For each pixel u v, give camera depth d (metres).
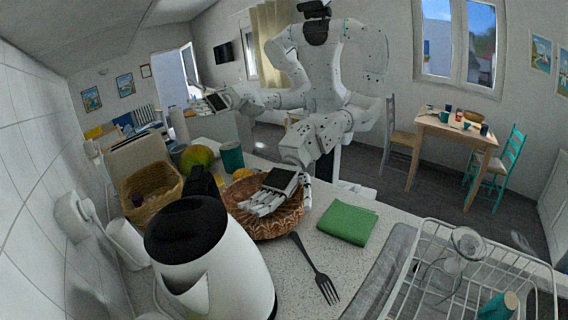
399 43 1.742
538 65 0.641
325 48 0.703
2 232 0.054
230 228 0.204
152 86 4.125
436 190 1.748
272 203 0.442
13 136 0.106
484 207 1.370
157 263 0.163
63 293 0.114
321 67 0.764
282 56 0.826
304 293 0.322
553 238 0.582
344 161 2.471
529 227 0.932
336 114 0.602
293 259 0.390
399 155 2.160
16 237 0.074
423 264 0.322
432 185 1.827
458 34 1.245
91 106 3.113
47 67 0.261
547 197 0.838
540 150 0.920
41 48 0.166
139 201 0.559
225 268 0.183
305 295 0.318
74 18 0.166
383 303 0.279
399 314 0.235
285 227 0.426
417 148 1.549
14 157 0.104
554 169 0.758
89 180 0.494
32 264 0.084
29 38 0.106
